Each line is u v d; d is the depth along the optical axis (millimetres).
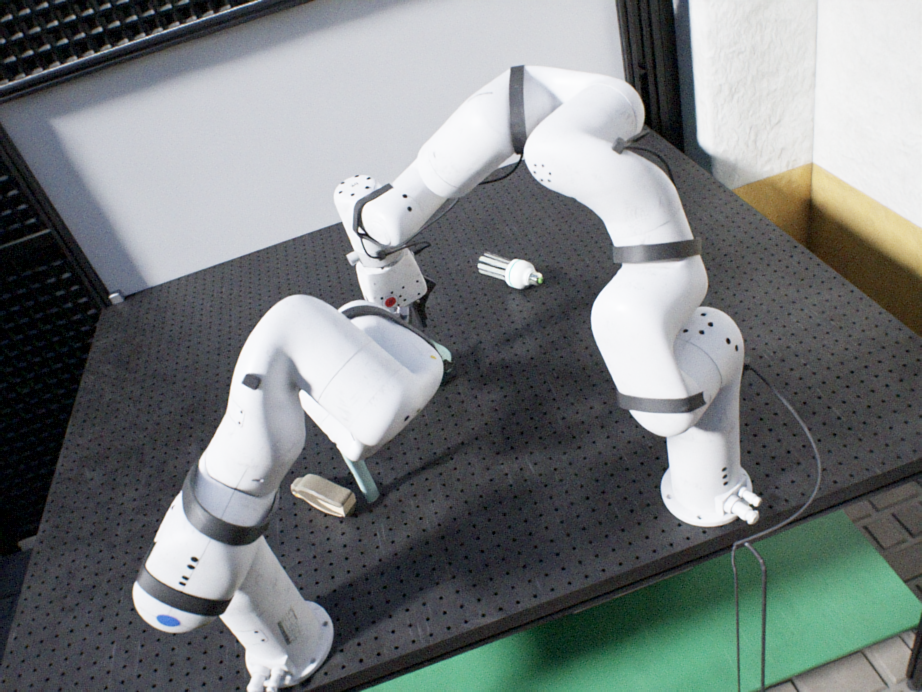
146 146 1801
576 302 1503
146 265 1968
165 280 2004
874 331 1245
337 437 1064
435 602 1044
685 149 2299
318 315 731
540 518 1113
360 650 1013
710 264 1495
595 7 1879
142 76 1712
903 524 1851
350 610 1066
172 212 1906
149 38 1662
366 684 1032
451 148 901
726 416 932
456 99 1924
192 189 1886
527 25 1863
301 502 1254
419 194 1089
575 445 1208
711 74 1992
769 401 1182
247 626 930
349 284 1767
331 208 2007
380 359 734
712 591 1591
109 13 1752
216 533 716
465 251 1758
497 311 1543
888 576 1522
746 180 2207
